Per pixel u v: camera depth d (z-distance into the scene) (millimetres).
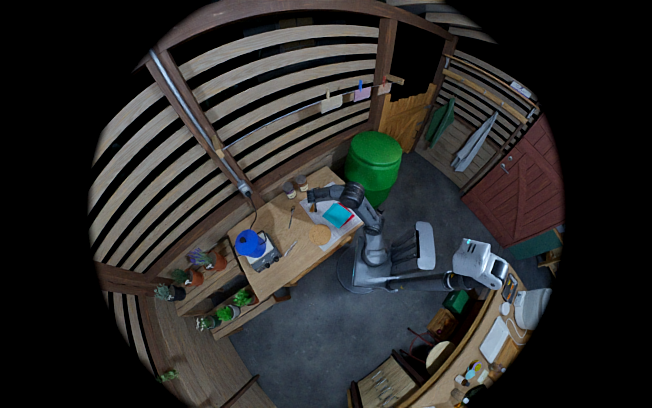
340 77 2634
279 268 901
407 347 1184
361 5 368
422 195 2070
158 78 228
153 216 583
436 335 1139
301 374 1118
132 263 572
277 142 906
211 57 339
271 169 2457
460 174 1943
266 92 619
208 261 816
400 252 663
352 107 1059
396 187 2158
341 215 1032
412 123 1741
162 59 194
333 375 1106
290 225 1033
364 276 730
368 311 1434
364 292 1330
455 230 1770
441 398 387
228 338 1267
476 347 506
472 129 1343
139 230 539
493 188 1381
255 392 887
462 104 1302
